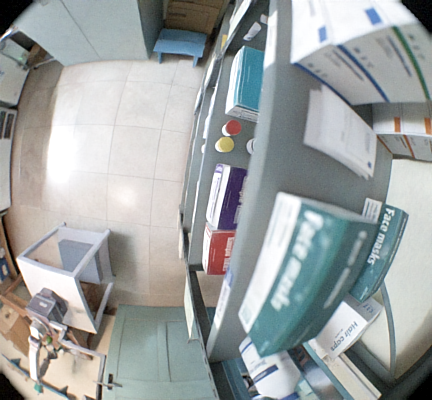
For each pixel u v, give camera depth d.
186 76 1.115
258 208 0.174
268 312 0.152
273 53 0.139
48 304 0.487
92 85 0.915
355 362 0.187
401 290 0.183
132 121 1.115
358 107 0.181
